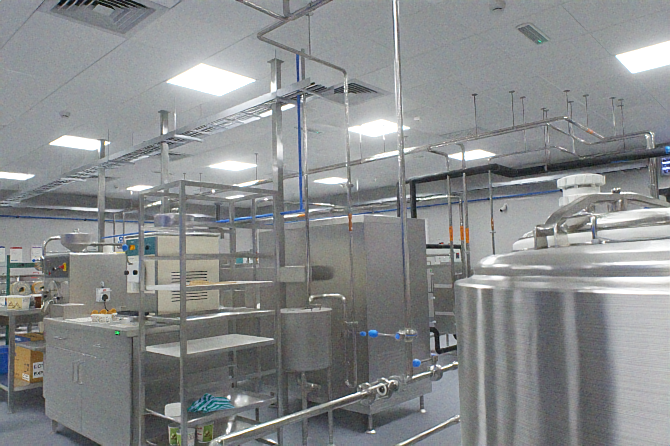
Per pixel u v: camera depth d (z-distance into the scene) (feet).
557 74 15.111
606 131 22.141
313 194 39.158
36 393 16.670
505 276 3.233
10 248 32.670
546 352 2.700
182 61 13.376
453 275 18.660
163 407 9.461
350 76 14.796
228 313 10.255
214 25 11.448
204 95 16.051
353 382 11.269
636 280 2.474
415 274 13.285
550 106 18.264
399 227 12.907
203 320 8.708
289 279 12.675
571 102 17.809
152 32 11.694
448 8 10.982
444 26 11.820
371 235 12.052
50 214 34.560
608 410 2.423
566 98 17.401
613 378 2.408
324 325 10.789
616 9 11.234
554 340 2.658
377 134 21.507
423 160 27.307
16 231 32.995
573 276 2.739
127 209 35.088
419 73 14.711
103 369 10.300
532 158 27.621
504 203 30.183
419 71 14.557
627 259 2.540
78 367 10.870
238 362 16.086
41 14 10.728
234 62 13.541
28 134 19.954
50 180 23.933
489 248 30.788
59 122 18.484
